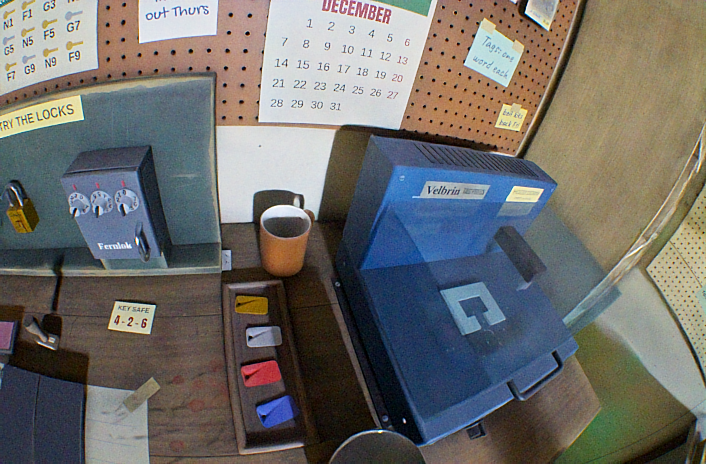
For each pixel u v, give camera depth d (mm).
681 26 133
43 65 199
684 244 487
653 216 307
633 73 293
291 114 406
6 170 220
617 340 756
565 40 403
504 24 369
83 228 284
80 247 372
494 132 542
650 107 278
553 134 524
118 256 336
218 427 268
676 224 531
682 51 159
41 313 271
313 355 376
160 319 353
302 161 496
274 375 334
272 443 263
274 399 311
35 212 288
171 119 305
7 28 116
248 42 315
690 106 186
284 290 439
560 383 385
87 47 223
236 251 486
